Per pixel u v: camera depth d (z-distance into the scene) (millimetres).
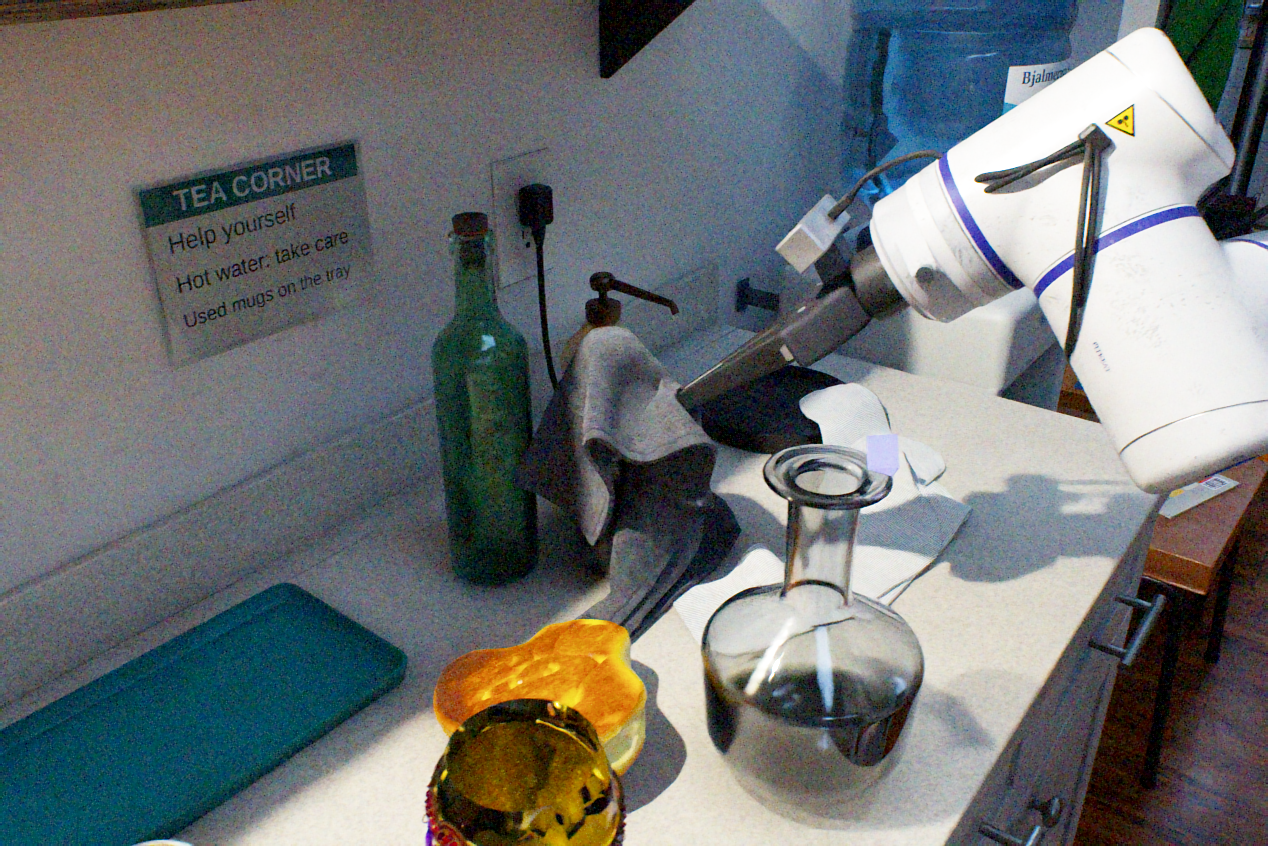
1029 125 627
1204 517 1800
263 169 818
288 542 926
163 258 773
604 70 1099
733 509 993
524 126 1039
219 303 819
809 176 1536
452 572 904
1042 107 627
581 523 848
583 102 1099
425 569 908
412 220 957
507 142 1027
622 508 831
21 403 723
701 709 753
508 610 857
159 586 833
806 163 1518
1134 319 587
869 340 1370
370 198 913
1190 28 2823
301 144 843
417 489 1027
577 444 831
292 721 739
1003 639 822
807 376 1218
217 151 788
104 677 760
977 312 1271
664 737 729
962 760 709
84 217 723
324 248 884
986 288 667
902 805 675
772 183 1456
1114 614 1089
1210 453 565
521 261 1082
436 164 962
